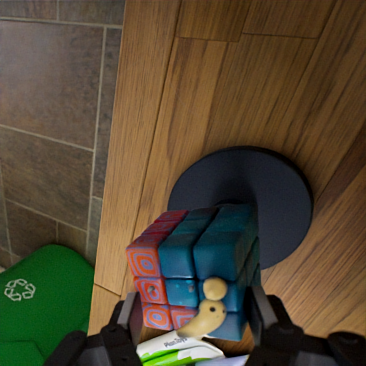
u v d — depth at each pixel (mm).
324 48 170
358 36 161
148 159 264
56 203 1602
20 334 1295
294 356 109
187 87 218
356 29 160
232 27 187
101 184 1374
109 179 296
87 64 1128
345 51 166
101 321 427
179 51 209
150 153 260
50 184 1555
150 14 207
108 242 340
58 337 1438
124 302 175
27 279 1481
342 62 169
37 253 1702
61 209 1604
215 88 208
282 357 104
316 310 249
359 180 191
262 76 191
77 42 1106
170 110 232
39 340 1348
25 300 1388
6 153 1619
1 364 1188
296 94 187
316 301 245
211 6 188
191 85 216
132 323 162
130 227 312
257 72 192
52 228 1725
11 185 1732
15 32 1224
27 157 1547
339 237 213
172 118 234
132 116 251
